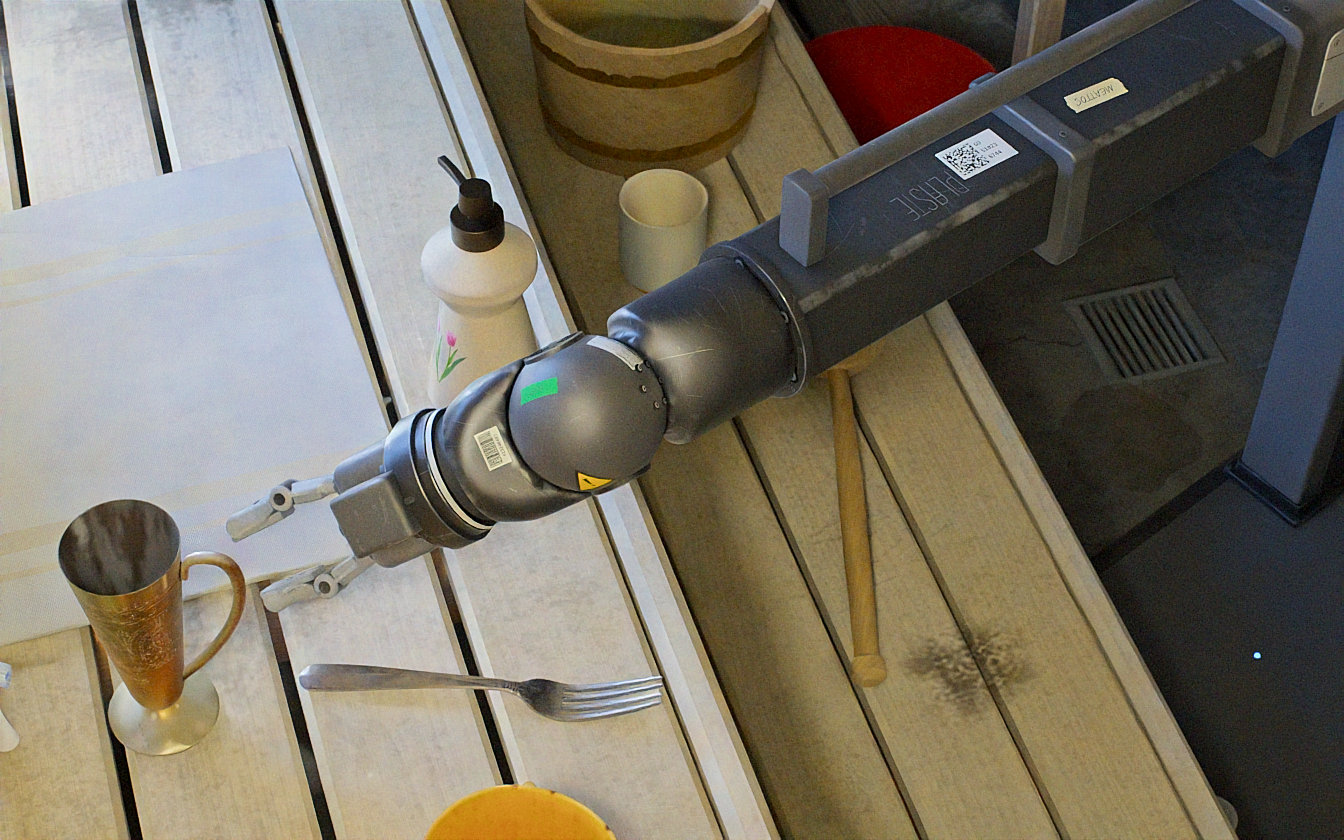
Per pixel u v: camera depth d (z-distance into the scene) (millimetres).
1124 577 2196
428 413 1104
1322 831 1998
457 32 1677
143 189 1545
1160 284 2866
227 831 1203
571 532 1349
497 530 1349
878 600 1886
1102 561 2211
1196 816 1750
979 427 2019
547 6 2246
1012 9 3242
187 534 1337
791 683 1828
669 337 1074
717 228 2188
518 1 2426
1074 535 1942
